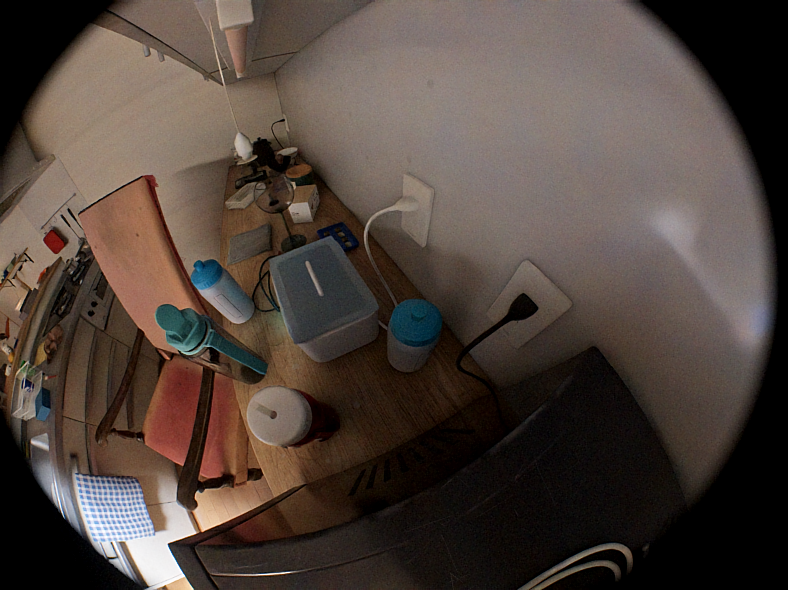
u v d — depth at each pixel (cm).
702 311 5.0
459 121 19.2
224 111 90.3
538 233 18.0
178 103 69.9
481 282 29.2
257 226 68.7
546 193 15.3
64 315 47.4
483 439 11.5
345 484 16.5
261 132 113.4
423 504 7.4
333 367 39.5
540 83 9.8
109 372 63.0
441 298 41.6
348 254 57.8
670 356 7.7
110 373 62.8
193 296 55.2
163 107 65.8
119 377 69.4
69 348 40.5
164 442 53.4
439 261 36.9
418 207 33.6
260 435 17.9
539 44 7.3
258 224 69.4
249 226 69.2
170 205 112.2
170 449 52.1
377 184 44.4
